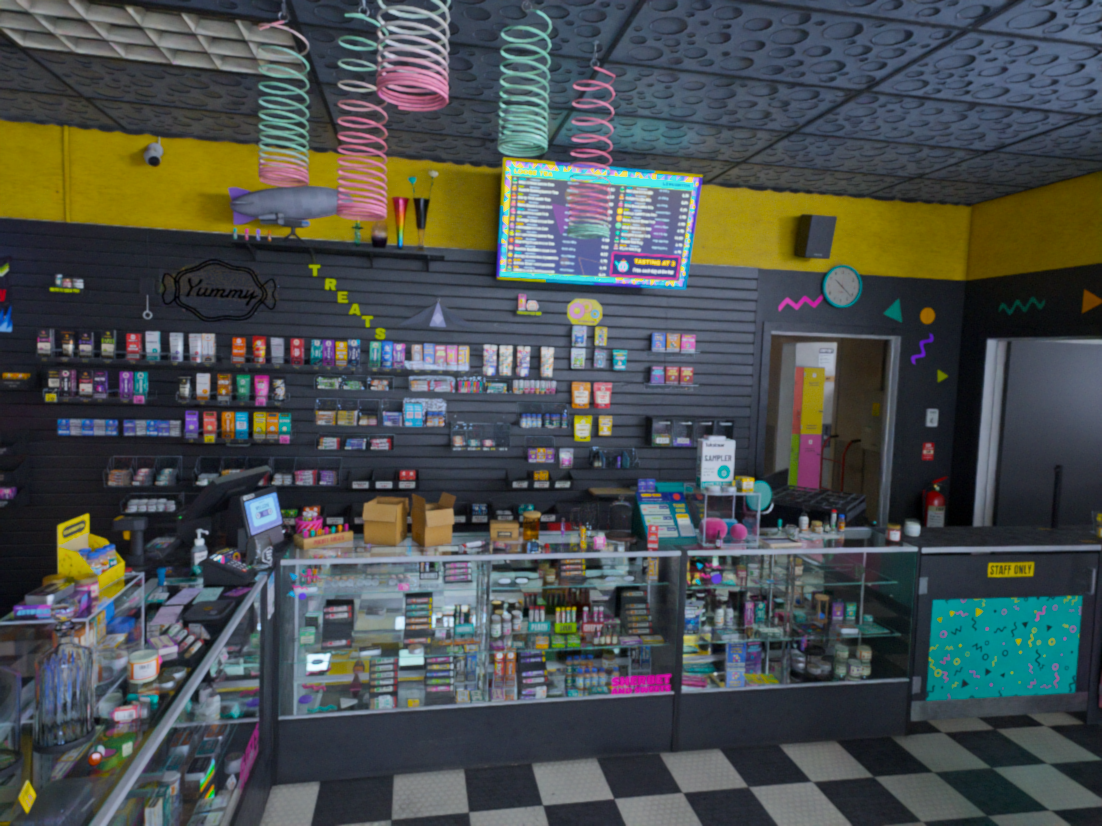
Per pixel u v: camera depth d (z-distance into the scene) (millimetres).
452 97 3443
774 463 8102
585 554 3137
